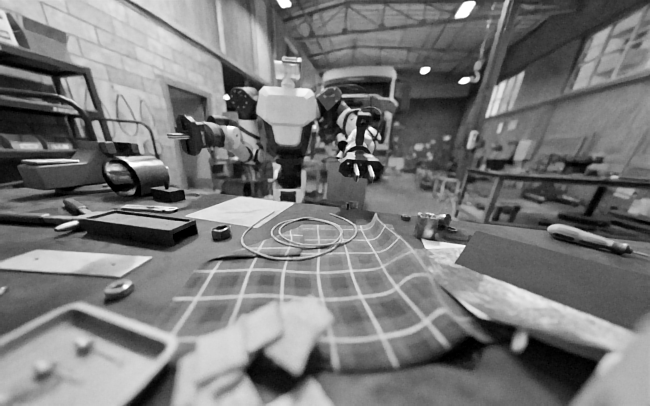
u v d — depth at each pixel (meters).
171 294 0.217
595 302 0.227
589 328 0.192
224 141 0.760
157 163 0.633
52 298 0.205
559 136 5.286
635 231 2.272
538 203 4.361
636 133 3.776
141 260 0.272
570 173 2.441
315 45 9.285
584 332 0.187
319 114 0.918
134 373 0.137
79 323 0.171
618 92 4.145
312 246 0.328
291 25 7.779
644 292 0.247
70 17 2.067
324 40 8.919
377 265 0.280
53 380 0.131
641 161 3.659
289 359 0.135
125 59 2.551
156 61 2.904
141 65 2.729
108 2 2.333
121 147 0.706
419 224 0.380
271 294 0.221
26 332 0.152
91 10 2.207
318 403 0.127
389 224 0.452
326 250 0.323
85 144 0.646
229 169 3.322
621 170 3.934
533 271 0.284
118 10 2.428
